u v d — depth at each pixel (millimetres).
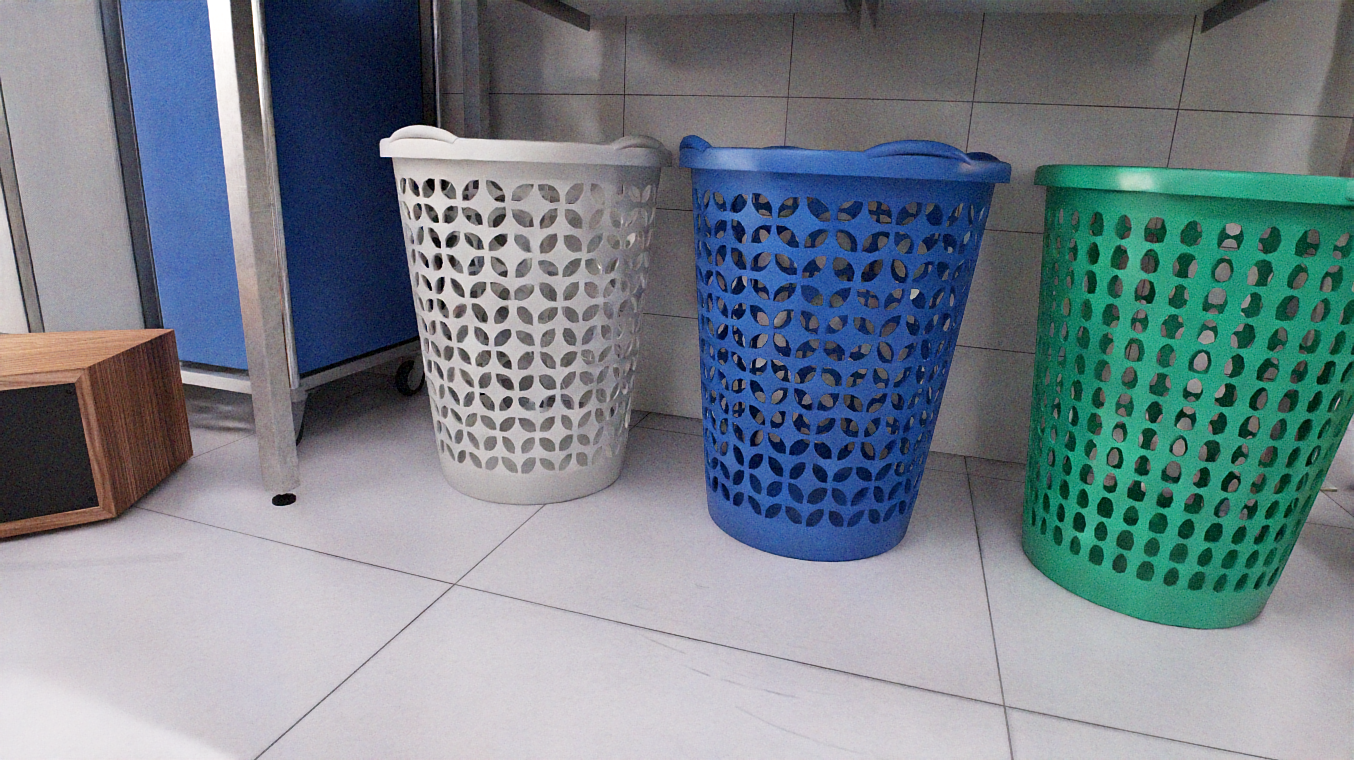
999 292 1238
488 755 612
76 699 642
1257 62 1046
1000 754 633
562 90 1374
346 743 615
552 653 746
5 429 862
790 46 1236
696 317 1411
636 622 804
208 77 1073
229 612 783
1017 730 662
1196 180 675
